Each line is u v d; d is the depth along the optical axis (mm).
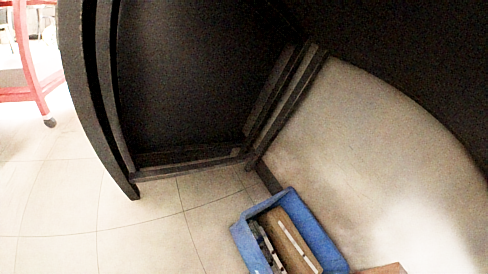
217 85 382
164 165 484
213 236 354
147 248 223
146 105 285
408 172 192
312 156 453
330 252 295
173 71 274
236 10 241
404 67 123
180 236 304
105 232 178
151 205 331
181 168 370
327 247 309
